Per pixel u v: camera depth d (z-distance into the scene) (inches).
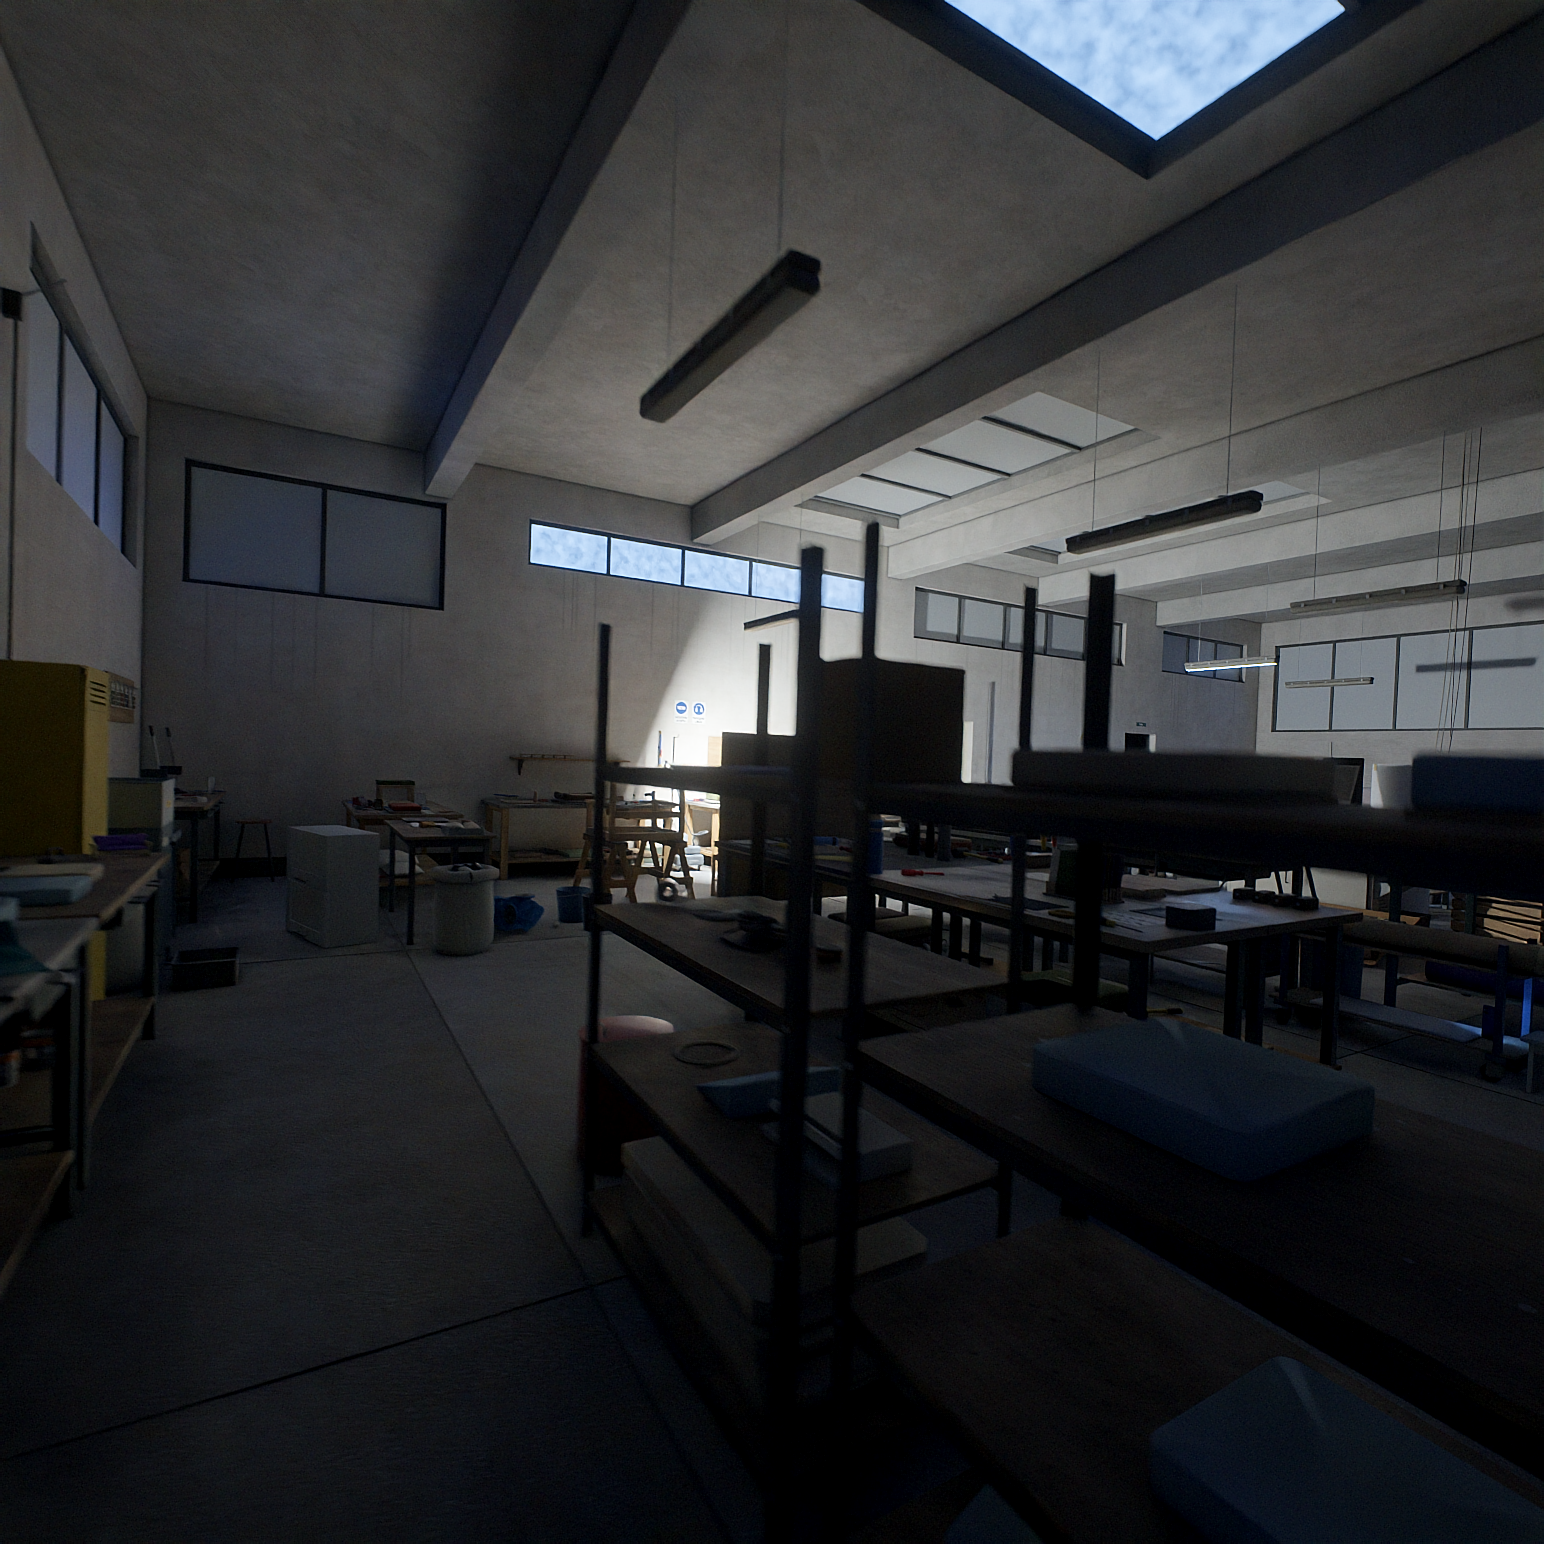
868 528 48.84
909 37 142.54
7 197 155.58
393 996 178.60
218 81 156.80
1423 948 159.58
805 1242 56.61
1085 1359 45.69
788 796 56.49
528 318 207.07
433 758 360.39
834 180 178.84
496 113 162.95
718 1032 98.25
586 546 395.64
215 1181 100.98
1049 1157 36.66
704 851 407.27
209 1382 69.20
